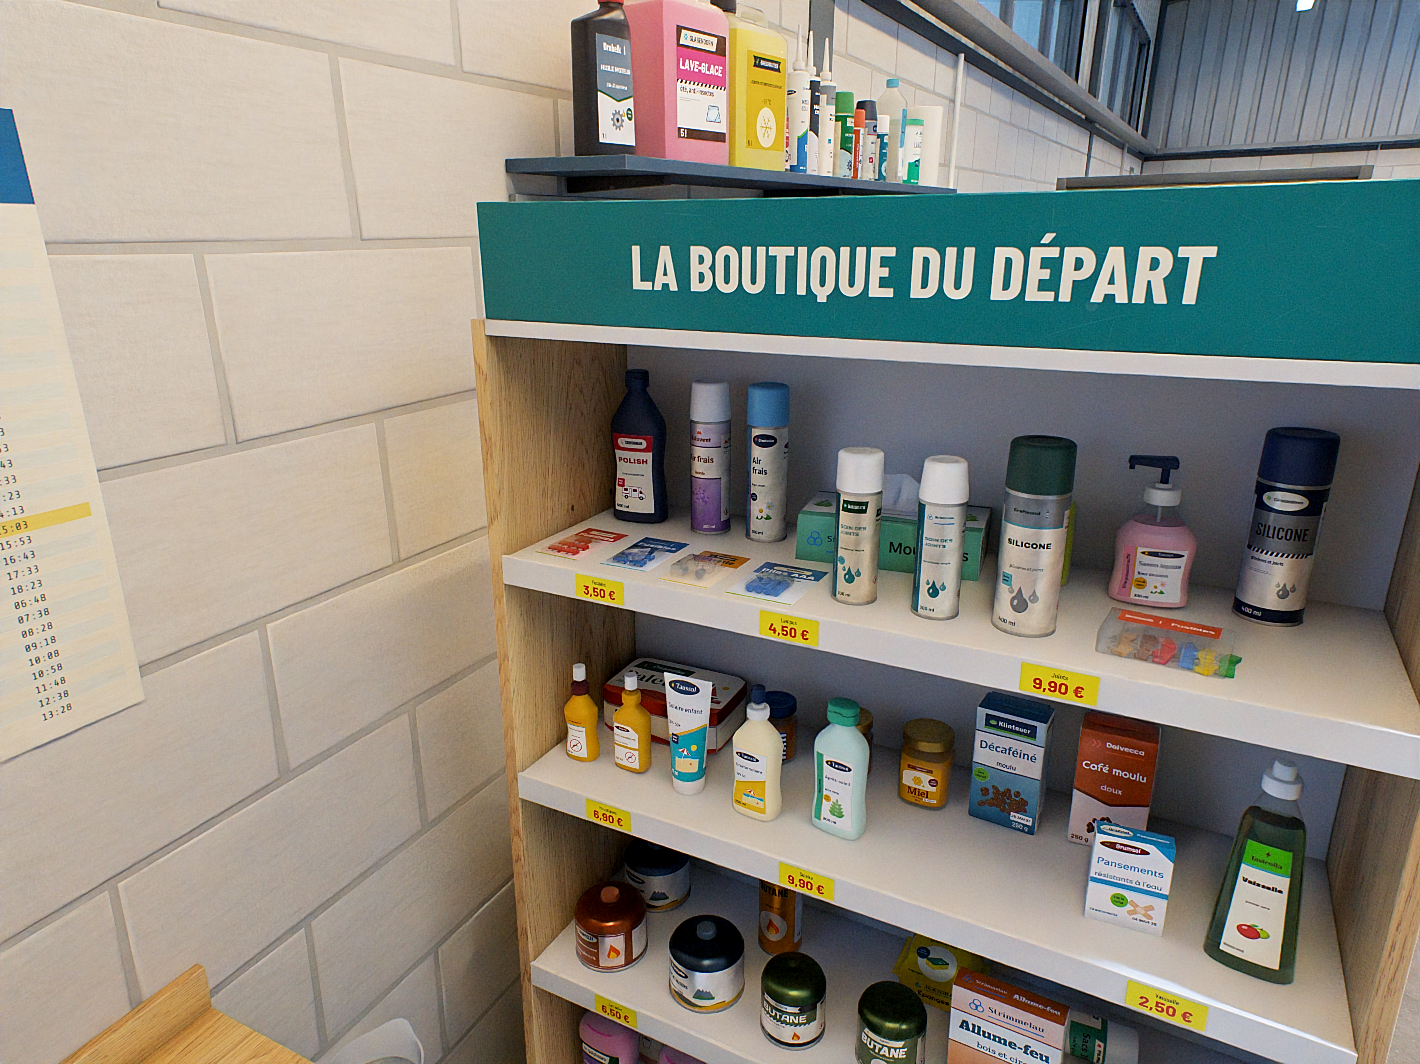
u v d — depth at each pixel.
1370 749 0.801
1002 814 1.191
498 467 1.177
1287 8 9.661
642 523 1.347
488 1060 1.775
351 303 1.242
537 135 1.521
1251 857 0.938
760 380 1.309
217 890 1.194
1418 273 0.703
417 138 1.303
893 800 1.249
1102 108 6.247
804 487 1.323
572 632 1.378
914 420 1.222
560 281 1.053
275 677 1.222
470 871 1.642
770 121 1.816
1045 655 0.933
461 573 1.507
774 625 1.041
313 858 1.323
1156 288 0.781
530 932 1.396
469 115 1.383
